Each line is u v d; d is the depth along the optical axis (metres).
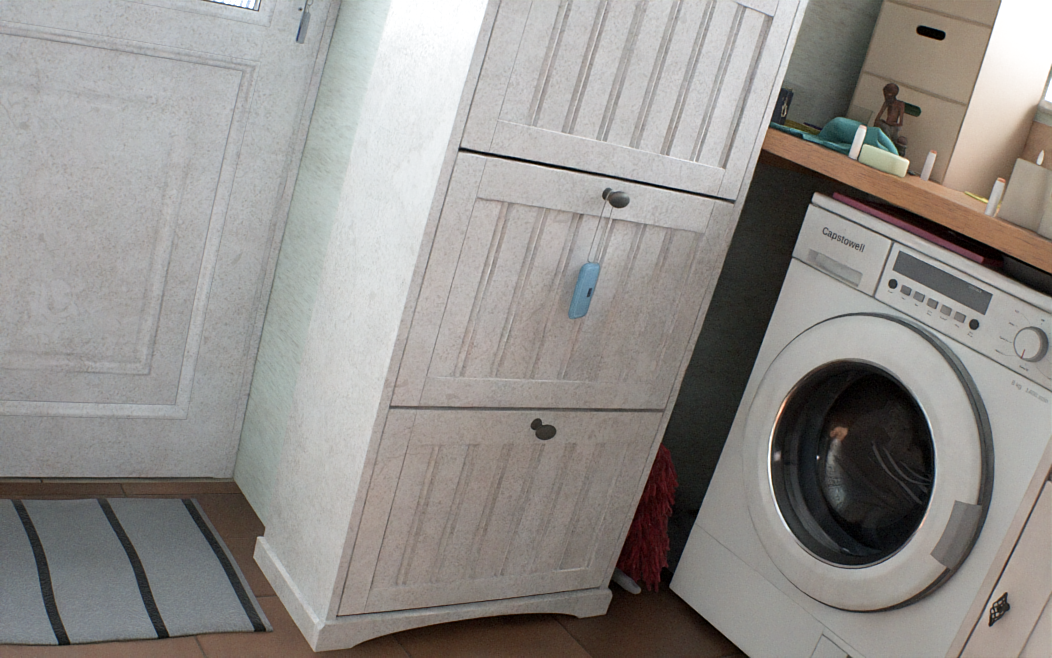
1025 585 1.436
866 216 1.760
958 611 1.573
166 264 1.791
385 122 1.520
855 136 1.781
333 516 1.590
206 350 1.891
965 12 1.924
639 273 1.672
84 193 1.658
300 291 1.830
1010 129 2.034
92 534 1.699
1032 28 1.947
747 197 2.207
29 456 1.771
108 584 1.586
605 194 1.558
